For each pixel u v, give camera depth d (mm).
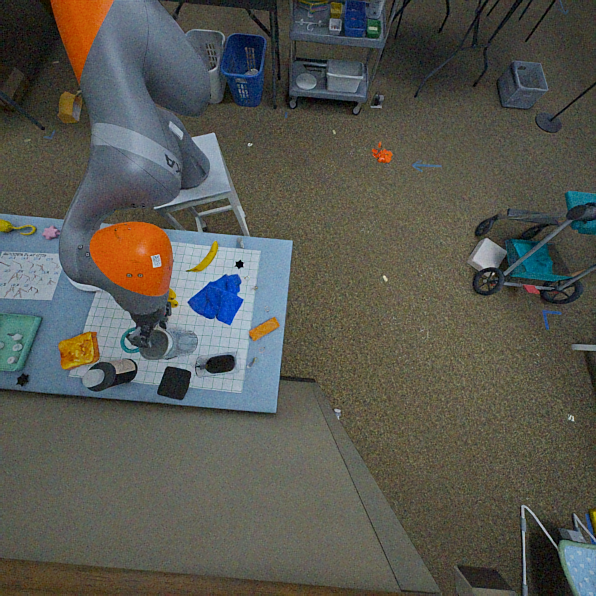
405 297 1545
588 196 1163
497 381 1416
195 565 239
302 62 1916
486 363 1443
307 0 1536
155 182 336
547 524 1226
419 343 1465
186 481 367
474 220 1723
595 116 2050
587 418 1373
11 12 2206
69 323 723
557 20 2411
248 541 272
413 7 2402
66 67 2031
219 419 636
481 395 1391
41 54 2065
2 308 730
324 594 217
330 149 1866
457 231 1693
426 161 1860
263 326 724
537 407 1382
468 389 1398
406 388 1390
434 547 1186
